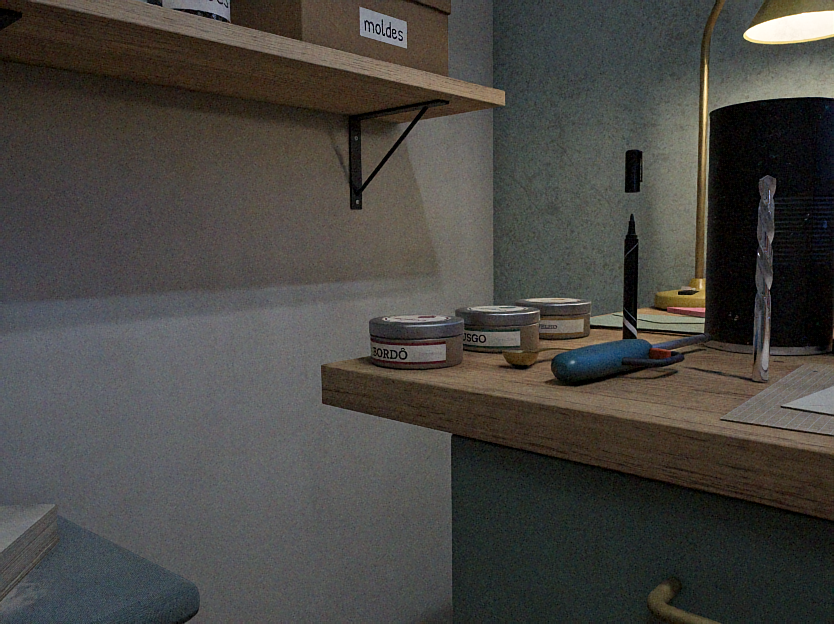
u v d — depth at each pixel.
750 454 0.337
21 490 0.714
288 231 0.938
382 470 1.095
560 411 0.407
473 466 0.475
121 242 0.774
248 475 0.914
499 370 0.516
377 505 1.091
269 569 0.947
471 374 0.502
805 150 0.546
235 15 0.781
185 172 0.825
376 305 1.065
